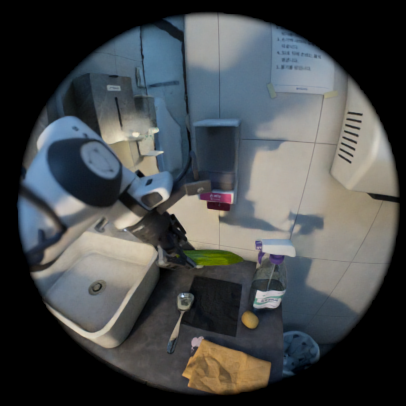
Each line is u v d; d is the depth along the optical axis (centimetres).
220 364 35.7
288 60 32.6
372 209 43.7
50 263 18.1
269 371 31.9
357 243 50.4
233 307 50.0
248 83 37.4
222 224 60.4
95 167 15.8
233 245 64.1
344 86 31.8
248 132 43.1
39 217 13.3
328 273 59.7
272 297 44.3
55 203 13.2
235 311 48.9
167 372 34.9
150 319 47.1
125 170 25.7
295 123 39.2
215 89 39.8
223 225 60.5
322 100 35.0
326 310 71.1
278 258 38.9
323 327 79.2
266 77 35.8
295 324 82.6
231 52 34.8
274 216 53.5
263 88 37.2
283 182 47.3
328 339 85.6
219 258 37.9
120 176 19.0
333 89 33.0
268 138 42.6
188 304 51.1
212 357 37.1
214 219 60.1
